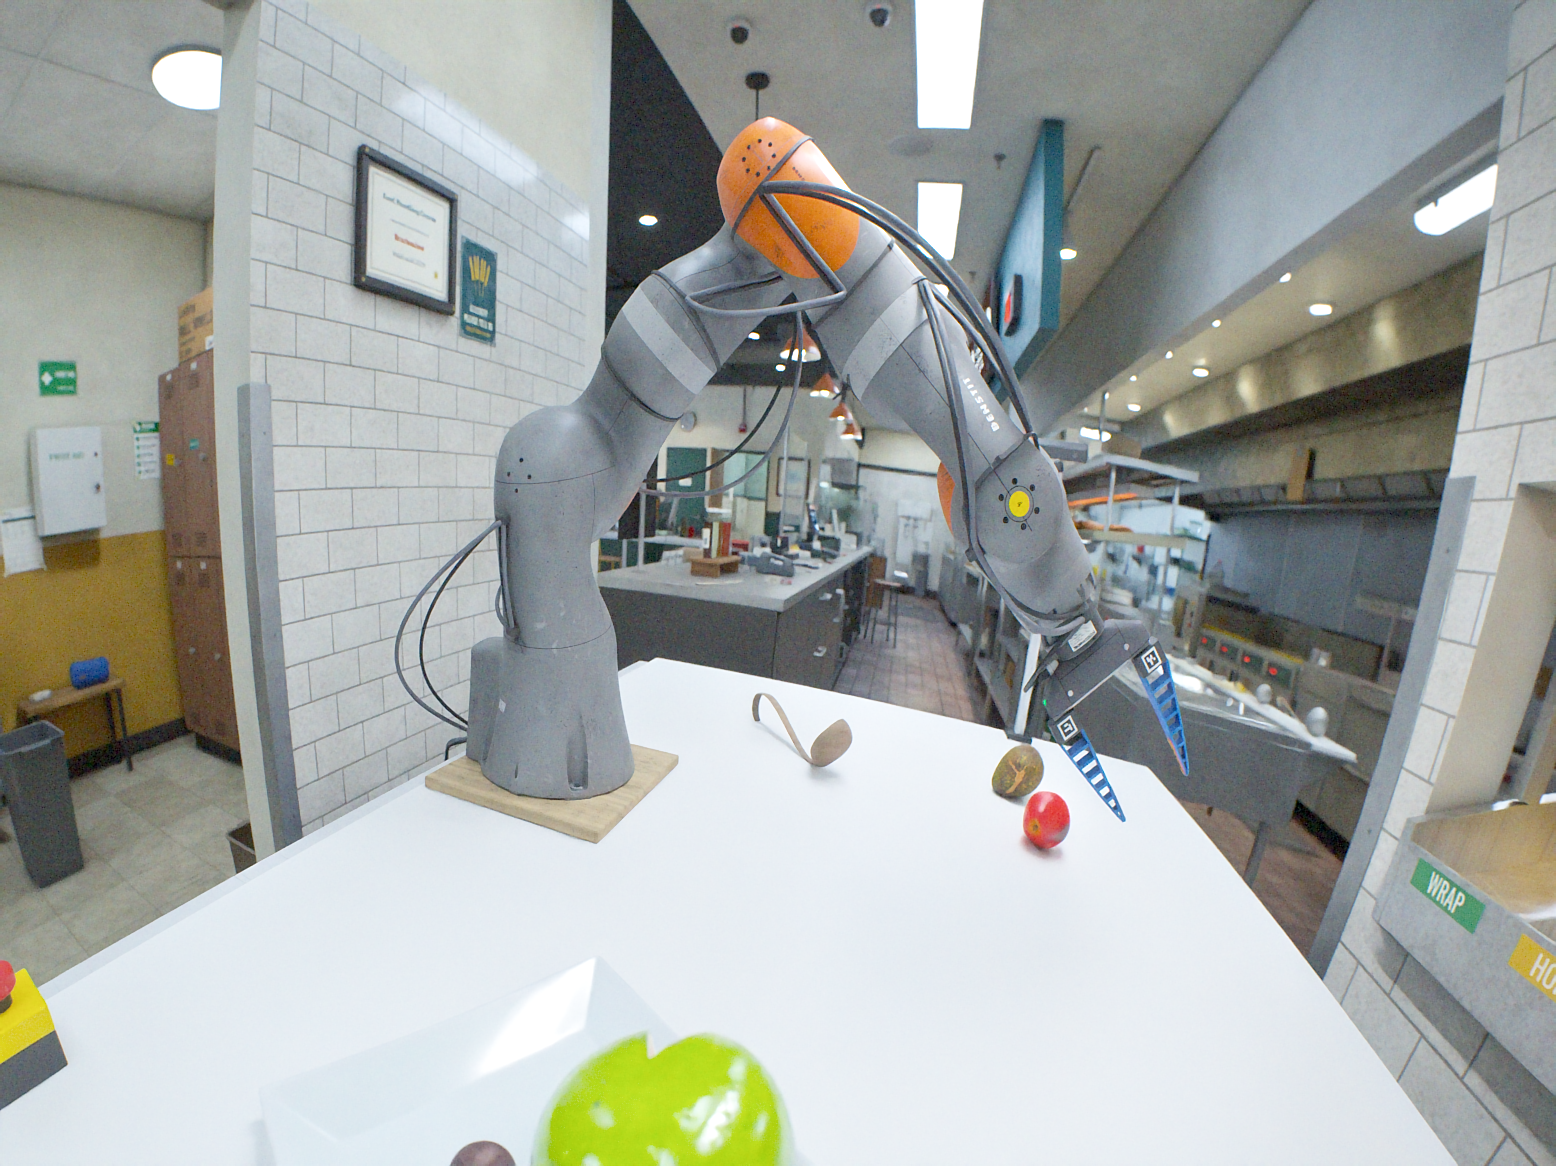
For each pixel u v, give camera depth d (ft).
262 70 2.875
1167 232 7.078
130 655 10.536
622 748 3.009
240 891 2.171
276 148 3.145
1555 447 0.885
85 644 9.671
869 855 2.572
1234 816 9.834
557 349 6.445
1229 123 4.776
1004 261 10.885
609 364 2.417
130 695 10.669
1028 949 1.956
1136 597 28.603
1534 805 1.127
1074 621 1.753
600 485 2.581
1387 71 2.295
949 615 29.677
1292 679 9.898
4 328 7.155
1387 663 8.375
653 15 6.396
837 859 2.541
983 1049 1.564
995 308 11.511
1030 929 2.061
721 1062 0.952
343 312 3.972
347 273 3.911
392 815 2.774
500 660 3.010
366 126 3.672
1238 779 4.476
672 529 23.245
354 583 4.630
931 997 1.774
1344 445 7.587
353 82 3.458
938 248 11.858
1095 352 11.463
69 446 8.324
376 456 4.565
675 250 14.930
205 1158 1.215
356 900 2.180
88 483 8.775
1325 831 8.642
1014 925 2.089
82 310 8.220
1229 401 10.690
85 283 8.124
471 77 4.390
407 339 4.568
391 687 5.201
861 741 3.877
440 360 4.946
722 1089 0.897
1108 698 5.798
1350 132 2.829
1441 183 3.136
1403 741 1.603
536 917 2.150
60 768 6.765
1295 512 12.281
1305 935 6.111
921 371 1.775
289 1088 1.317
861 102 7.544
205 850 7.958
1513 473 1.050
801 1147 1.339
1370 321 5.683
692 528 24.216
